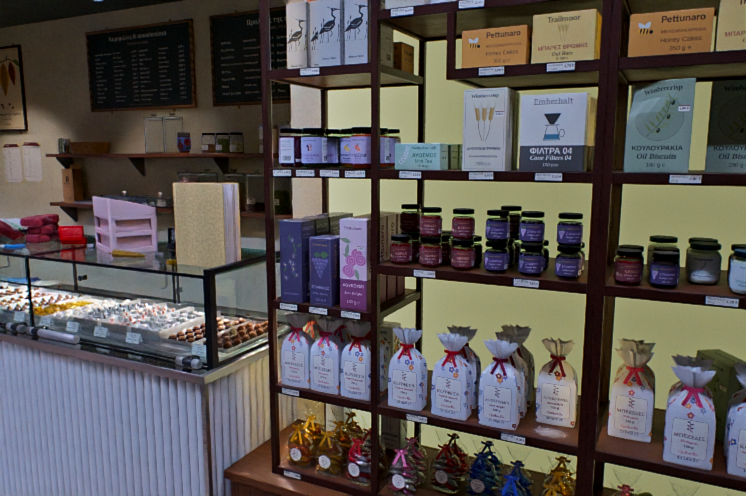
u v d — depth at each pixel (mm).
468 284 1915
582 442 1473
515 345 1566
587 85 1665
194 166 3892
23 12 4059
